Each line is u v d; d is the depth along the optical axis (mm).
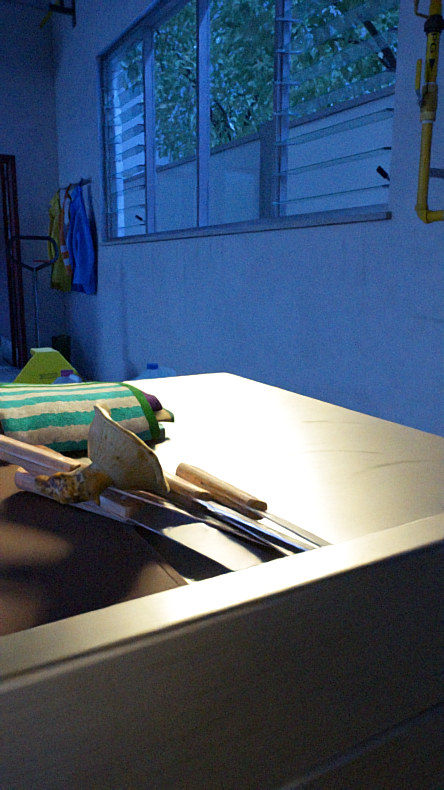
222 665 150
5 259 5921
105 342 5061
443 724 203
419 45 1994
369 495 387
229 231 3106
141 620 143
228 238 3170
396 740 191
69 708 131
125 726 139
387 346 2250
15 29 5384
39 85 5564
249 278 3030
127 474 299
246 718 157
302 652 163
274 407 633
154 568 285
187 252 3595
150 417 496
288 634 159
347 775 182
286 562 172
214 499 356
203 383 764
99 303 5100
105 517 344
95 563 290
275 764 166
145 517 314
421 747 199
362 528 337
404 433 534
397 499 380
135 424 489
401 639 183
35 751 128
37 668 127
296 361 2753
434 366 2067
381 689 183
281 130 2807
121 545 309
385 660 181
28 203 5699
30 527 330
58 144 5699
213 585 159
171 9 3695
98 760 137
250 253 3000
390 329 2228
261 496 384
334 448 488
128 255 4422
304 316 2669
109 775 139
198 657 146
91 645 134
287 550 276
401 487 401
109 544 310
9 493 380
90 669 131
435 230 2009
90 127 4874
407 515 355
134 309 4421
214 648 148
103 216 4875
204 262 3423
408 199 2096
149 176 4145
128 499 321
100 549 304
